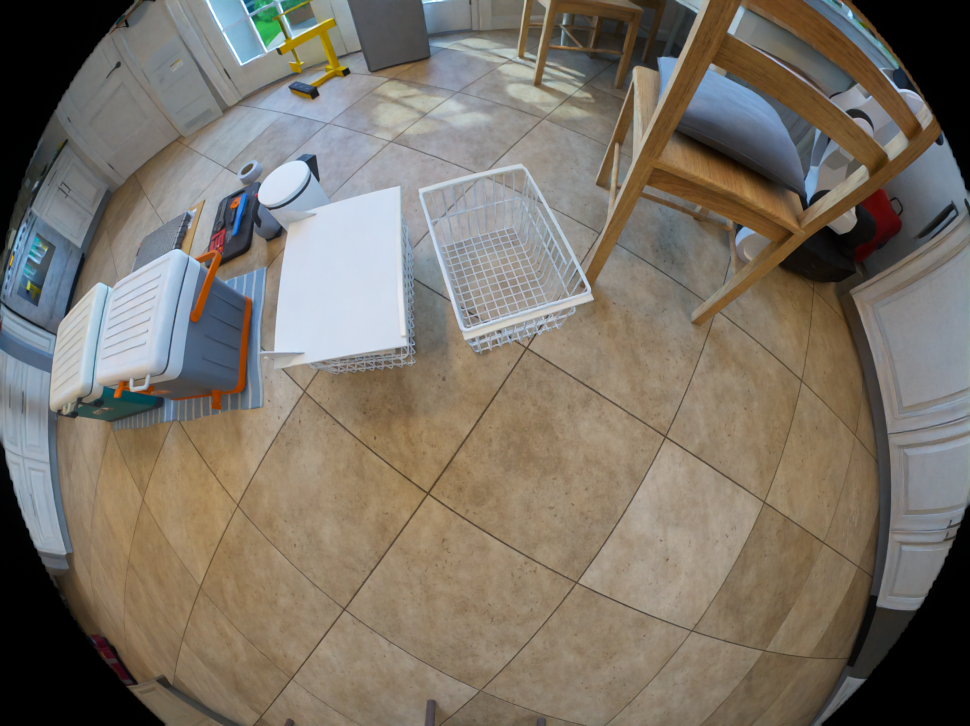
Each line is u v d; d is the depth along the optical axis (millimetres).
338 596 632
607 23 1383
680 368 795
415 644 596
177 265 526
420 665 574
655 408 767
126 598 492
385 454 746
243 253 928
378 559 668
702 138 414
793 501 662
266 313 862
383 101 1161
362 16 922
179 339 530
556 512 702
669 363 800
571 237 911
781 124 381
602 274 876
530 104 1120
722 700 451
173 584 579
